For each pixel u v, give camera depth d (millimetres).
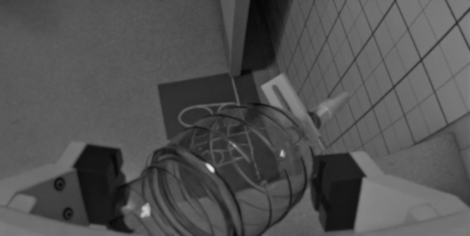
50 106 1127
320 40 894
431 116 500
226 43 1291
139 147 1149
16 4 1302
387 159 424
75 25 1334
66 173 67
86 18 1364
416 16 515
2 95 1078
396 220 78
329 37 838
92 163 75
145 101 1248
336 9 782
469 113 430
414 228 54
